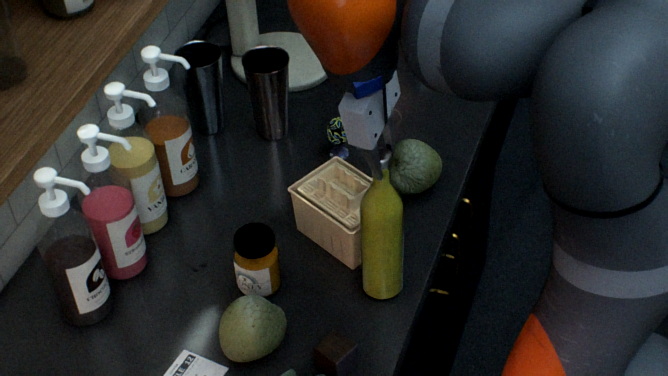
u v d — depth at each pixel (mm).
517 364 1133
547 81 913
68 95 1390
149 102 1645
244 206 1884
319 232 1775
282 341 1655
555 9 1018
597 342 1054
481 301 2869
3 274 1752
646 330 1051
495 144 2467
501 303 2861
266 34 2234
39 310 1723
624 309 1030
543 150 946
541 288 2896
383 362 1618
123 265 1735
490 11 1029
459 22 1038
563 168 937
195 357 1637
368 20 1181
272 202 1889
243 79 2141
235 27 2123
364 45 1210
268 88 1911
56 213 1540
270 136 2006
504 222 3088
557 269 1071
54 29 1504
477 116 2045
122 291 1746
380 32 1206
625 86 880
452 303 2313
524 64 1036
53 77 1420
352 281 1742
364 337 1655
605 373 1069
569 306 1063
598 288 1029
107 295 1688
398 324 1671
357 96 1304
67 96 1389
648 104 892
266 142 2013
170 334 1675
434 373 2261
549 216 3099
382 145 1993
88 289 1638
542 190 3181
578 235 1005
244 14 2097
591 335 1054
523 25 1022
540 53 1031
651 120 901
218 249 1808
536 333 1110
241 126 2051
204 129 2024
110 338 1674
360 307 1700
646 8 921
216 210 1880
